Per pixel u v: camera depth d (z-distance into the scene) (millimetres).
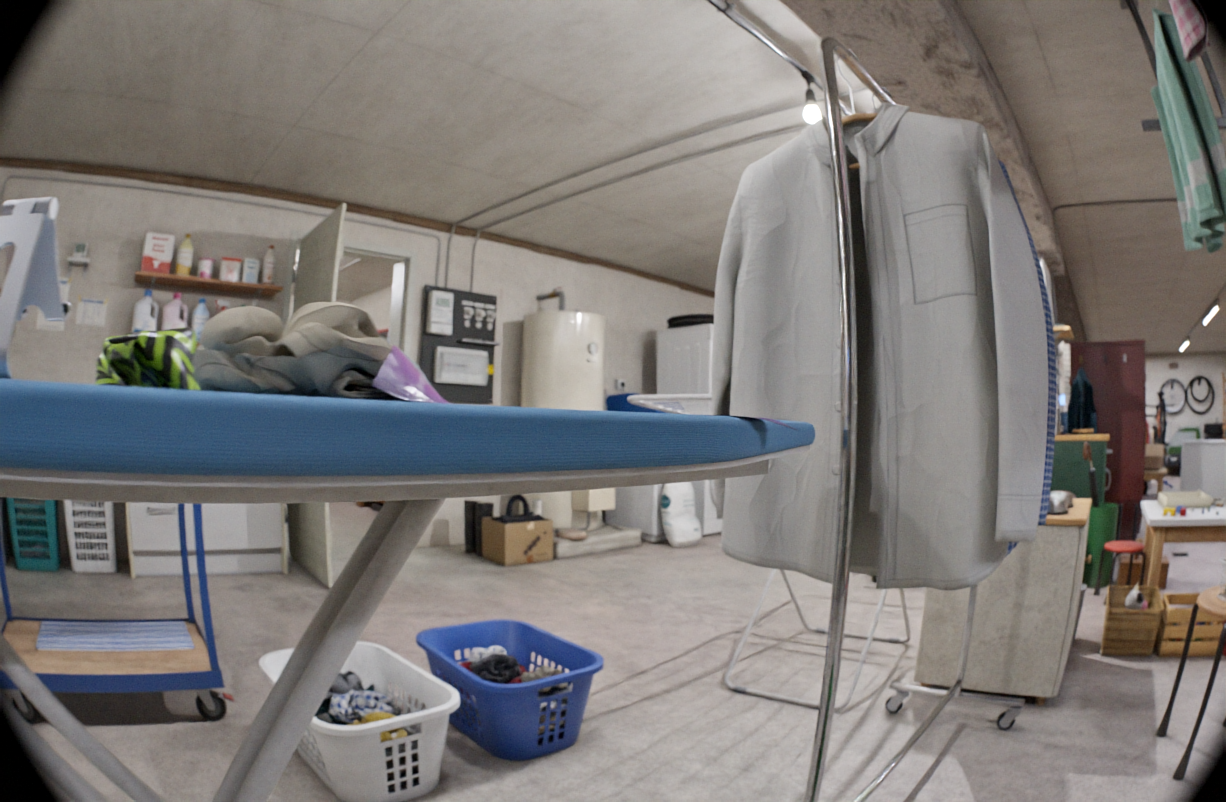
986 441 768
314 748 1261
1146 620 1643
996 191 762
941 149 824
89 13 1259
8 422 125
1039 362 749
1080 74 1782
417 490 402
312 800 1104
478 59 2250
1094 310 6060
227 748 1222
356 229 3957
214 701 1357
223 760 1157
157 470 174
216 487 304
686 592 3369
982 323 788
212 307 3235
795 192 1025
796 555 1006
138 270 2848
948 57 1544
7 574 1830
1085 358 3909
